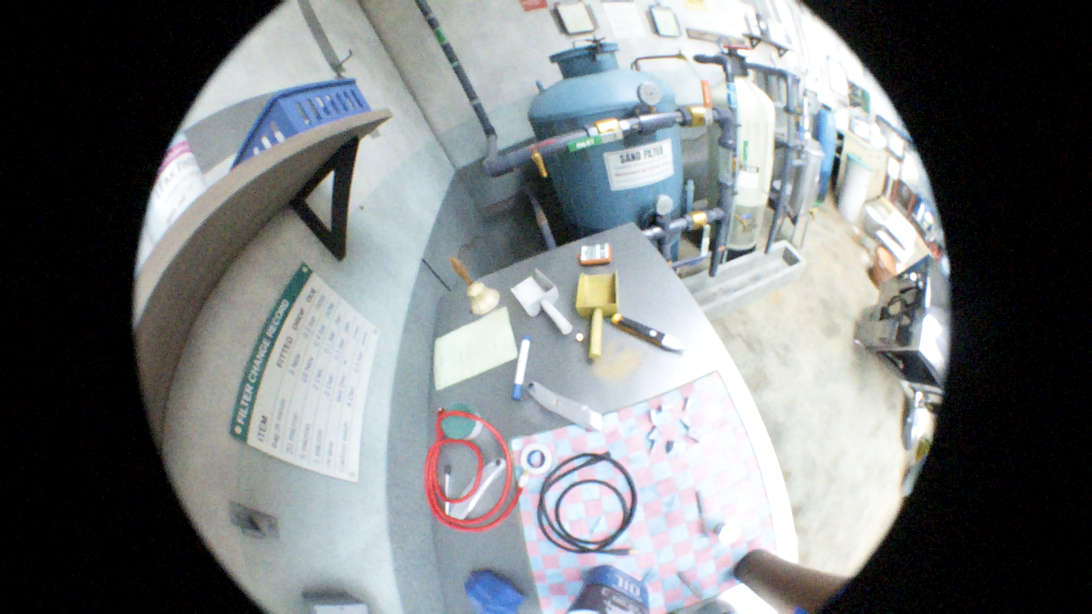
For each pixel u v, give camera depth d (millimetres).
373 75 529
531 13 626
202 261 55
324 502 184
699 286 1302
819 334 876
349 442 280
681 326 421
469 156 1277
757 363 999
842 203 1060
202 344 89
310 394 247
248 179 68
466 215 1277
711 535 203
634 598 142
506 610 183
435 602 208
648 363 405
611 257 583
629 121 554
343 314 362
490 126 1048
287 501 131
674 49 777
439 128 1099
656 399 364
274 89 133
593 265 586
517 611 193
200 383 74
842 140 751
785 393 840
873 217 684
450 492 369
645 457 316
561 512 304
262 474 117
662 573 192
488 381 492
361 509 234
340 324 349
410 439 418
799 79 526
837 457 473
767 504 188
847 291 859
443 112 1031
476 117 1100
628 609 117
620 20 656
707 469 268
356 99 231
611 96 597
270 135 109
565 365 458
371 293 457
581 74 655
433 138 1084
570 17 649
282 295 238
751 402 295
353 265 419
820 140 878
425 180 874
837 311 858
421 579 230
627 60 884
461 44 727
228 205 58
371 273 471
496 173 630
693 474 273
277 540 77
